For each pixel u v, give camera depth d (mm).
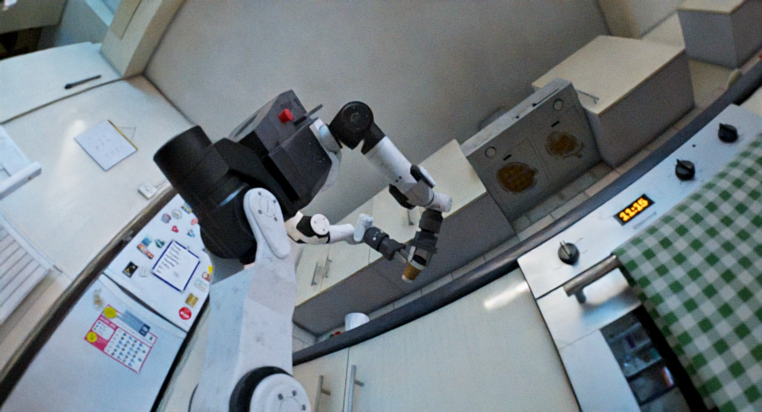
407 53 1706
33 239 716
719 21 715
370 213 1837
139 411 793
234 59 1705
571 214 504
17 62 805
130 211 1216
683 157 367
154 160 413
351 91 1847
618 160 1087
